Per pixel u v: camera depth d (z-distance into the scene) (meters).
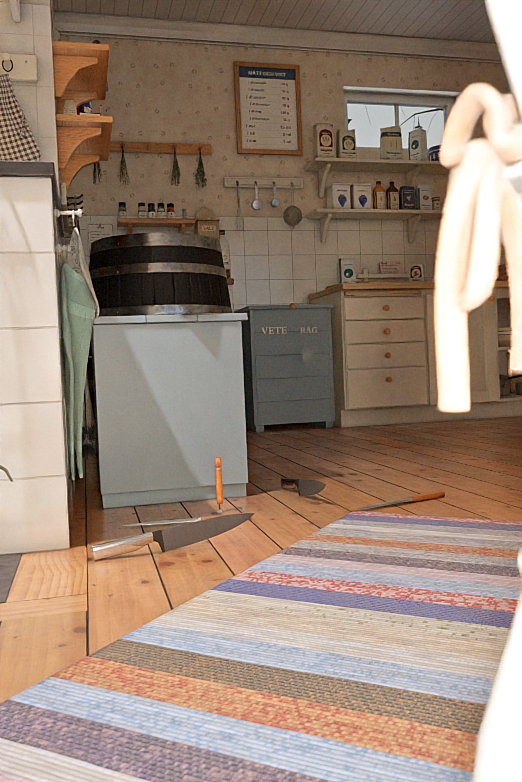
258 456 2.961
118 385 1.965
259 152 4.464
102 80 2.466
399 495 1.984
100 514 1.893
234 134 4.445
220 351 2.030
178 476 2.008
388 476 2.316
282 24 4.402
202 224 4.290
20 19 2.149
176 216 4.370
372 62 4.651
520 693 0.233
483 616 1.019
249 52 4.458
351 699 0.785
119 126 4.281
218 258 3.265
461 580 1.187
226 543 1.526
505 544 1.402
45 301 1.514
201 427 2.021
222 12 4.222
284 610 1.078
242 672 0.866
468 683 0.812
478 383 4.225
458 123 0.266
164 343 1.992
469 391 4.206
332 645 0.937
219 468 1.845
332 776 0.641
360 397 4.044
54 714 0.779
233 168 4.448
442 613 1.038
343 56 4.603
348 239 4.625
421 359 4.128
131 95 4.294
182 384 2.006
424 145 4.554
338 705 0.773
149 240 3.063
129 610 1.125
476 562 1.287
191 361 2.011
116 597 1.193
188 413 2.011
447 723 0.725
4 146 2.089
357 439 3.448
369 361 4.053
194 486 2.019
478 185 0.224
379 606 1.078
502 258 4.889
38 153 2.128
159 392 1.991
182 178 4.375
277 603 1.111
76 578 1.313
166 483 2.000
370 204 4.492
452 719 0.733
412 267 4.319
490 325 4.229
